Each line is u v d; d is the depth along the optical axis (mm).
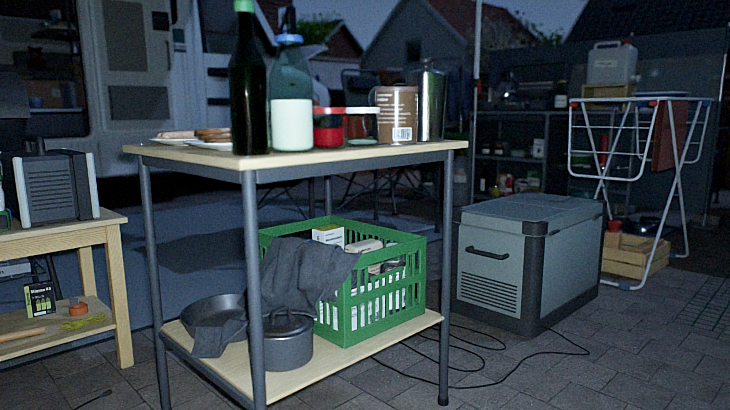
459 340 1797
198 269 2613
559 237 1823
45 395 1471
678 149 2541
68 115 4018
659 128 2376
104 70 3787
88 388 1506
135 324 1946
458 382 1522
